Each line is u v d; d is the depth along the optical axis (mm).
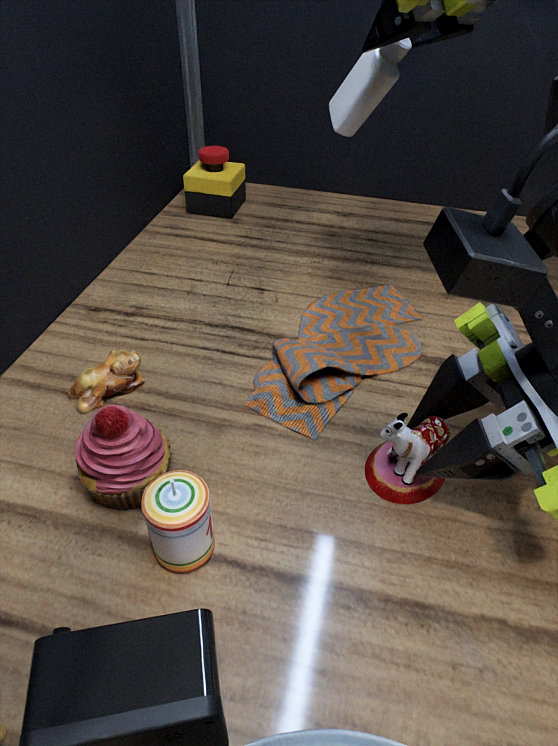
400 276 596
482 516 356
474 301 560
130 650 211
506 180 705
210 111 738
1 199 413
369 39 399
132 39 559
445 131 683
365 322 521
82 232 533
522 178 216
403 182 740
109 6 507
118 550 329
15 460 381
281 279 583
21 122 419
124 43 545
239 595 309
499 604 309
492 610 306
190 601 306
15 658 279
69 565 320
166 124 677
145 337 497
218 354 480
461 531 346
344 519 351
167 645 213
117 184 584
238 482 372
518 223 713
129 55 559
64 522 343
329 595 311
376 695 271
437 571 324
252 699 268
